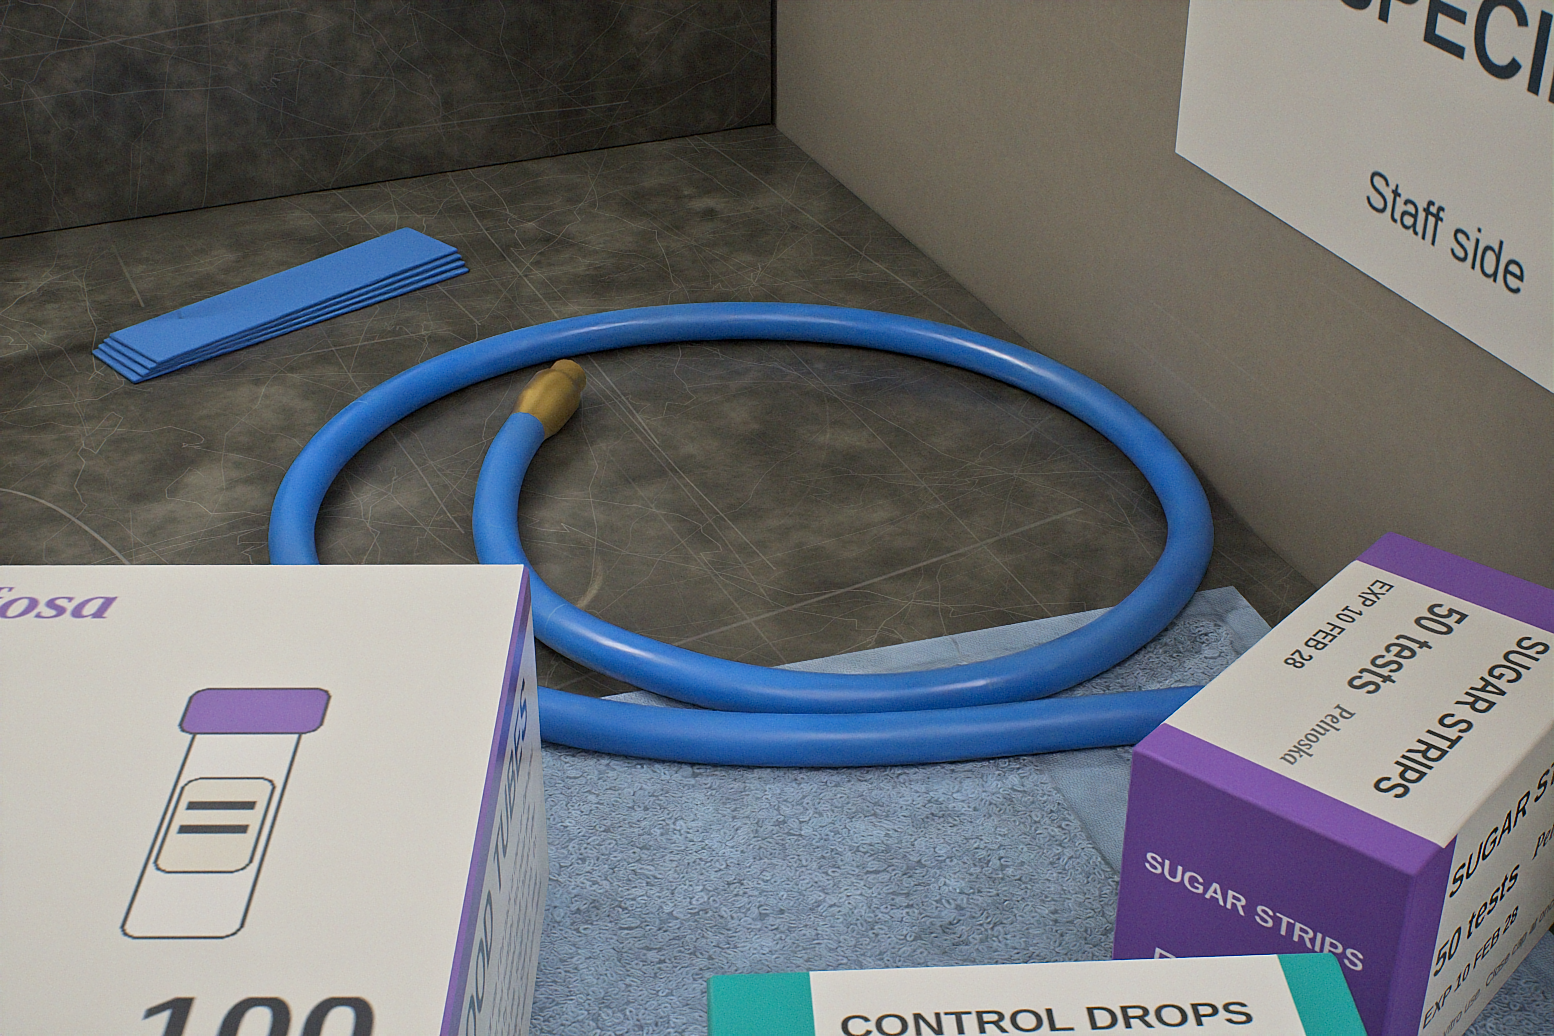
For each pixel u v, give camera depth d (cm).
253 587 38.1
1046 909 41.5
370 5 70.7
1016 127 61.9
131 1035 28.8
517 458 55.3
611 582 52.3
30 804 32.9
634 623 50.8
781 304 63.0
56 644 36.6
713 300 65.8
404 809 32.8
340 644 36.6
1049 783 44.8
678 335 62.8
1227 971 31.3
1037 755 45.7
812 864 42.7
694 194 72.9
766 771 45.3
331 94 71.6
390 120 72.8
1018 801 44.3
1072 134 59.0
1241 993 30.9
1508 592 39.8
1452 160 44.7
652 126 76.6
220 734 34.4
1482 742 35.9
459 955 30.2
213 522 54.7
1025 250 62.8
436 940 30.3
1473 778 35.1
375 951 30.1
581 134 75.7
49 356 62.6
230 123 70.8
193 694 35.4
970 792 44.6
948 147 66.1
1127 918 37.5
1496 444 45.3
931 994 30.9
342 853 31.9
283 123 71.5
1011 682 46.5
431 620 37.2
